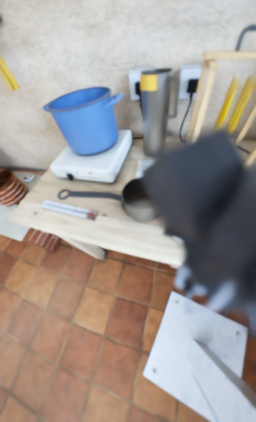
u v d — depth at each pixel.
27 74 0.527
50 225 0.395
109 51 0.412
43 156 1.001
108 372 0.697
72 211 0.408
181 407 0.581
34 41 0.425
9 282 1.060
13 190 0.764
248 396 0.307
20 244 1.260
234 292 0.089
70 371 0.717
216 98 0.446
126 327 0.815
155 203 0.104
